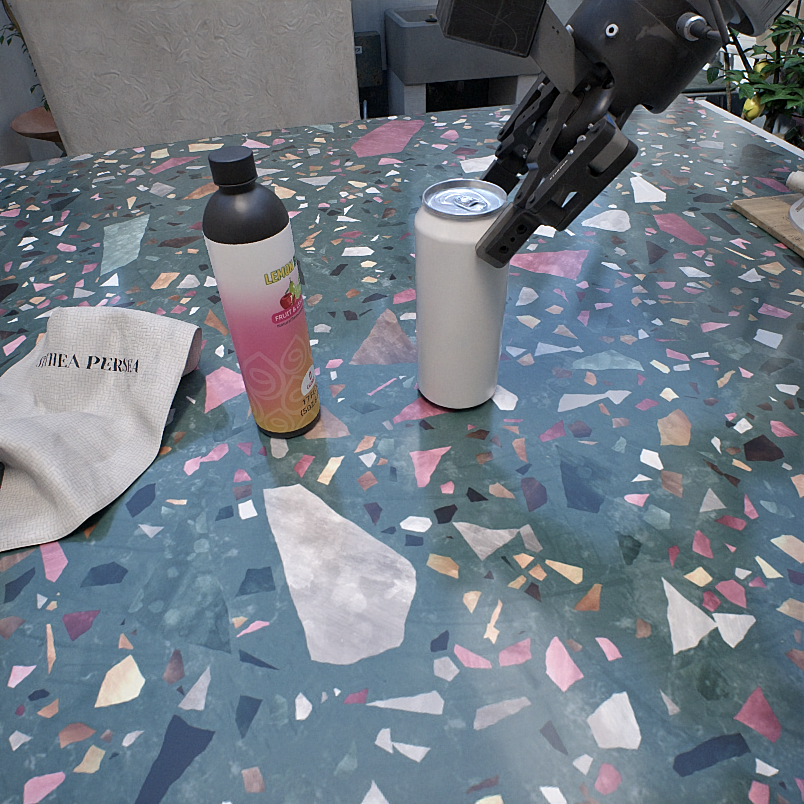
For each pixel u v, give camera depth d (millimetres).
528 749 288
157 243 696
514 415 463
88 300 609
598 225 691
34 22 1211
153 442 445
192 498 413
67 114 1346
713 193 751
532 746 289
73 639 337
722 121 959
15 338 564
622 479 412
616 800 270
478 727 297
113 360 482
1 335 568
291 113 1457
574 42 306
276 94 1429
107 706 309
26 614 349
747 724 291
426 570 365
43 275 652
